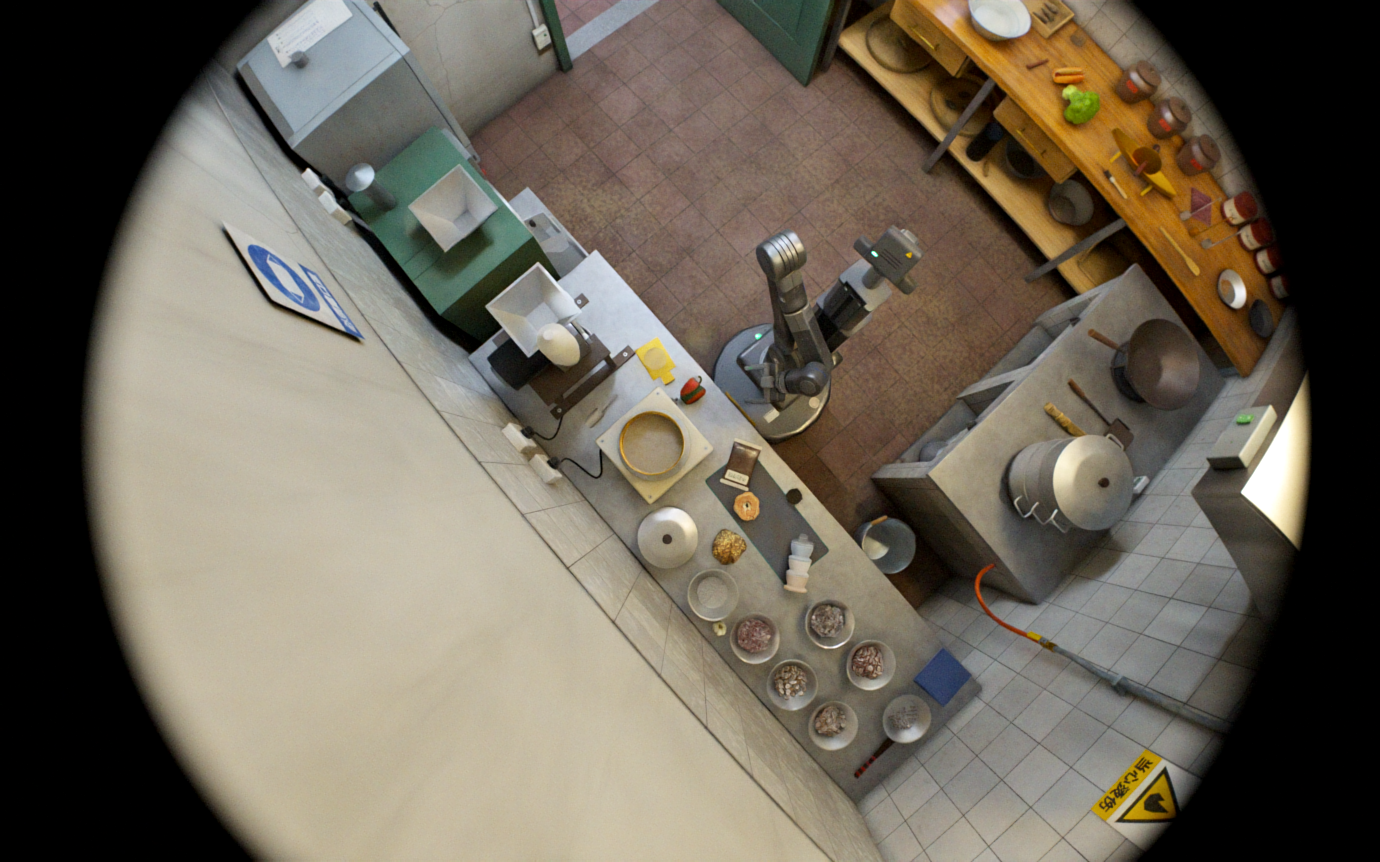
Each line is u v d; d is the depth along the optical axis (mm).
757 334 2447
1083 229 2537
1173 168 1942
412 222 1708
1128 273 2023
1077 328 2002
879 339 2705
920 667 1778
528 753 553
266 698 334
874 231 2752
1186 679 1164
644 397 1847
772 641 1762
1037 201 2546
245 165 1138
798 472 2648
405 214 1710
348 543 557
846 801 1653
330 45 1533
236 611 364
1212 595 1297
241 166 1104
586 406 1843
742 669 1774
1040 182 2556
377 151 1765
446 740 464
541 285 1423
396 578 589
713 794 875
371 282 1438
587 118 2795
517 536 1029
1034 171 2551
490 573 811
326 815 306
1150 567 1598
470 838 396
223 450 474
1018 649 1799
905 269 1196
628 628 1163
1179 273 1902
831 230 2750
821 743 1722
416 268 1695
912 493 2261
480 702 552
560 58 2695
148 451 380
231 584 377
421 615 579
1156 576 1545
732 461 1804
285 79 1523
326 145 1590
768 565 1803
